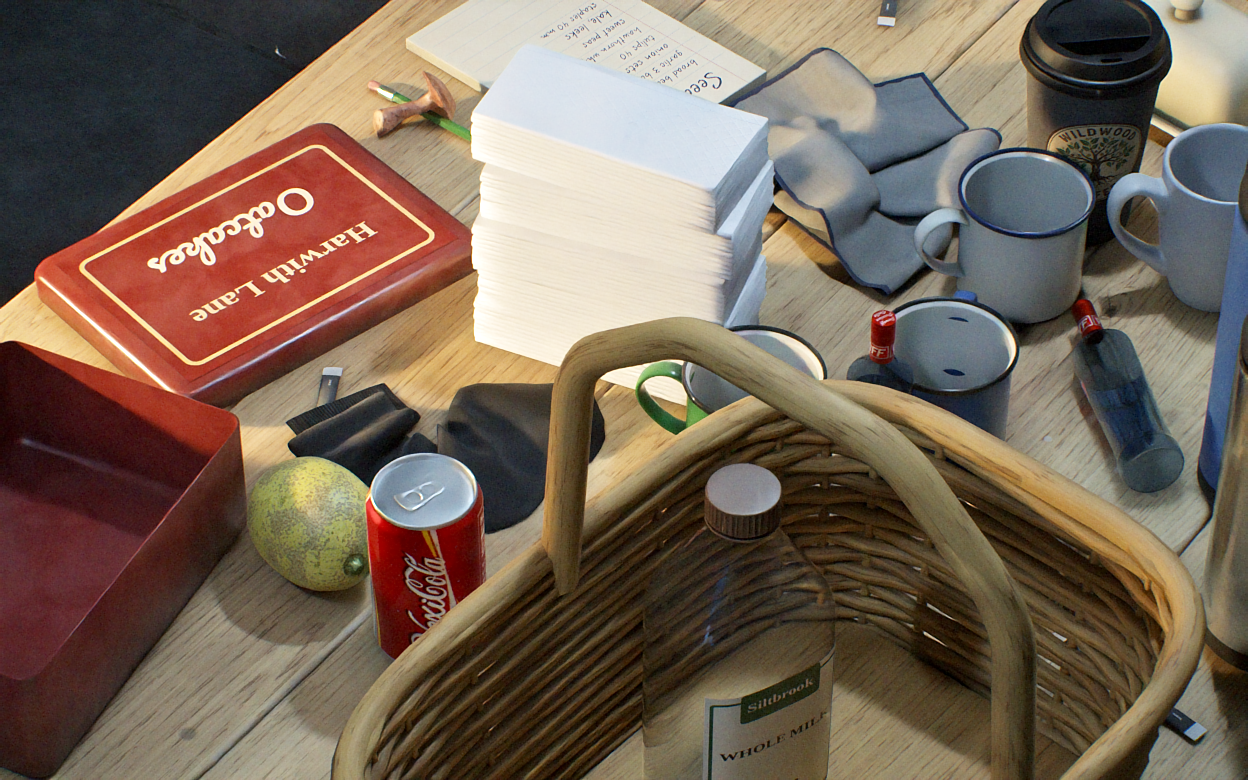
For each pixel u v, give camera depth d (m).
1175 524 2.225
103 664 2.084
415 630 2.104
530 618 1.968
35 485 2.243
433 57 2.557
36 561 2.194
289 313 2.332
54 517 2.222
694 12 2.610
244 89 3.804
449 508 2.068
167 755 2.082
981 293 2.354
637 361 1.819
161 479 2.238
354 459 2.234
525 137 2.222
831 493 2.094
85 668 2.064
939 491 1.721
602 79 2.258
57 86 3.806
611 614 2.029
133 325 2.323
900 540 2.095
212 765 2.082
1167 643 1.922
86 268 2.364
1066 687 2.054
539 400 2.287
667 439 2.279
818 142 2.438
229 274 2.360
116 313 2.331
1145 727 1.874
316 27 3.883
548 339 2.317
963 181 2.346
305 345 2.320
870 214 2.419
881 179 2.451
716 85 2.532
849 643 2.133
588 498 2.240
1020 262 2.323
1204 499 2.242
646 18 2.589
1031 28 2.346
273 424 2.288
